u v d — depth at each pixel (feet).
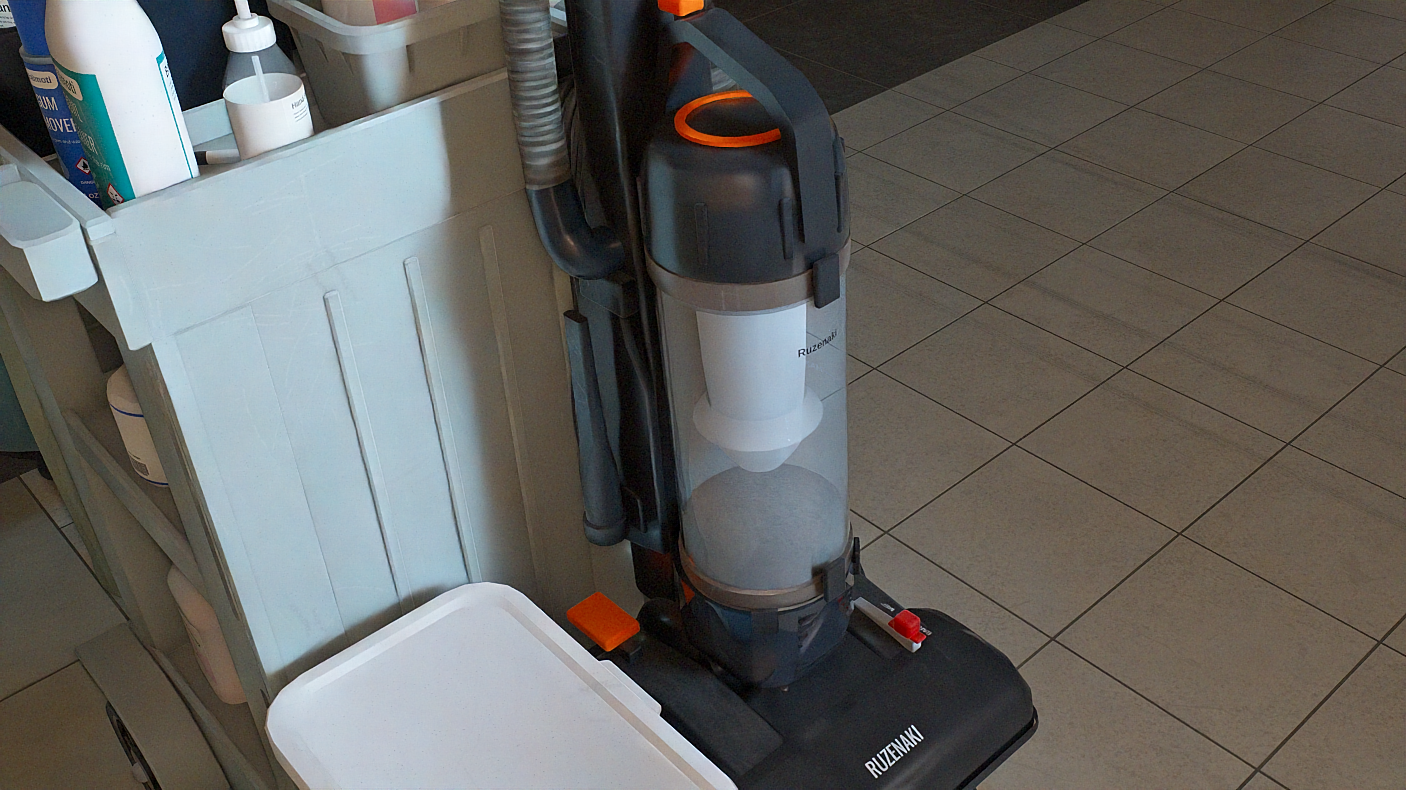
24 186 3.026
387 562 3.877
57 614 6.501
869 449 7.232
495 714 3.541
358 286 3.418
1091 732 5.636
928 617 4.109
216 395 3.267
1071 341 7.967
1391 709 5.659
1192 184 9.458
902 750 3.764
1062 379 7.661
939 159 9.952
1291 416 7.289
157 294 3.046
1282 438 7.141
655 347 3.544
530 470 4.096
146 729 4.956
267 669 3.738
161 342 3.112
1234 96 10.589
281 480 3.500
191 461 3.307
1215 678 5.840
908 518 6.772
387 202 3.353
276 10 3.479
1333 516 6.634
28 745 5.852
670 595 4.045
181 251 3.042
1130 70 11.087
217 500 3.394
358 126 3.219
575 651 3.683
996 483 6.957
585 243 3.343
